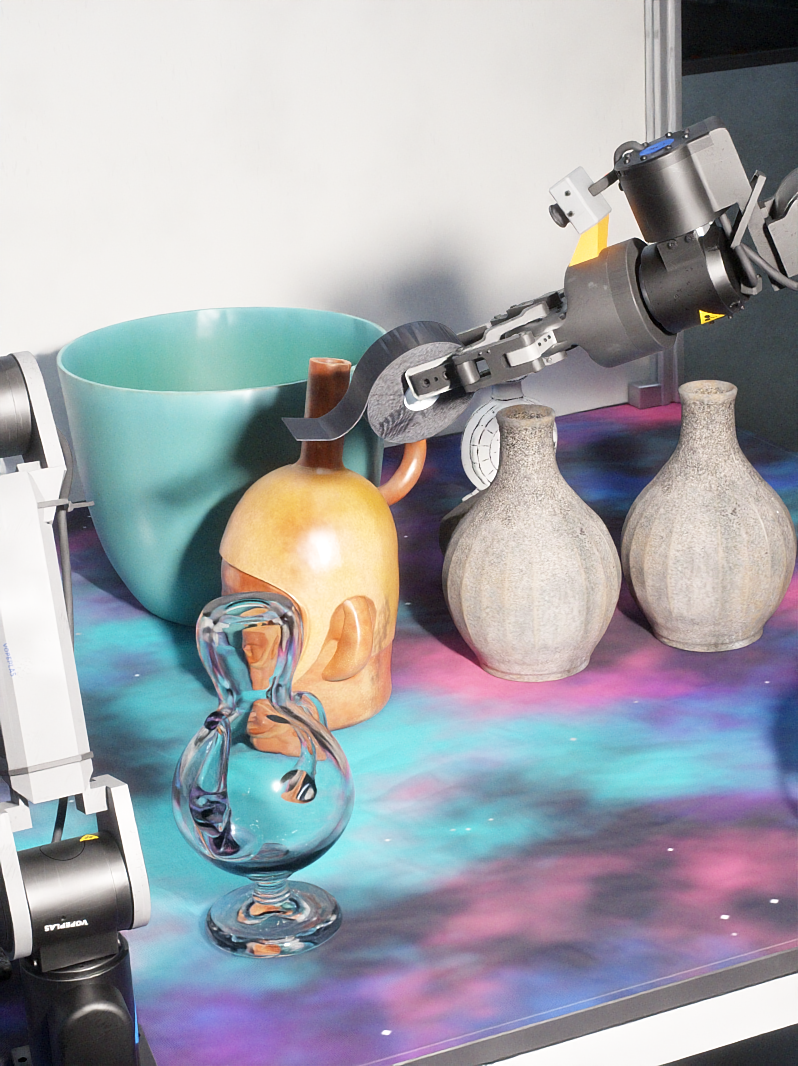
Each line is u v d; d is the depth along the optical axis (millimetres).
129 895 1293
